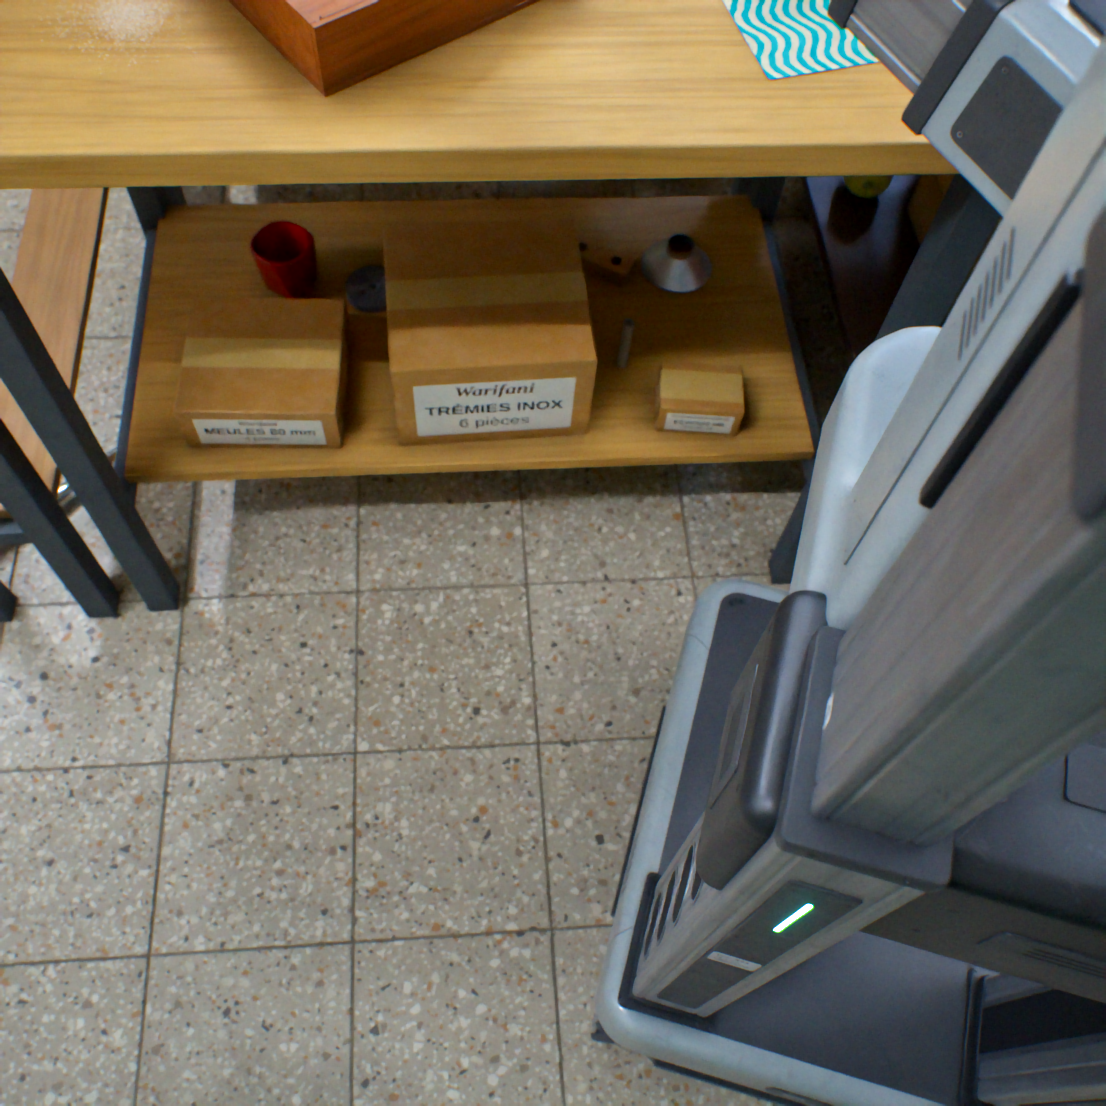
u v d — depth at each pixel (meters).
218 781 1.467
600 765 1.502
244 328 1.412
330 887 1.407
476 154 0.853
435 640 1.581
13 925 1.367
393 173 0.864
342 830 1.443
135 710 1.510
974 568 0.373
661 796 1.219
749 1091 1.213
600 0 0.944
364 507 1.684
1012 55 0.557
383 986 1.352
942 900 0.575
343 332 1.426
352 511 1.680
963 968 1.142
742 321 1.560
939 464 0.448
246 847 1.427
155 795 1.454
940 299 1.092
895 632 0.459
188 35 0.898
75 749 1.480
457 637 1.585
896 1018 1.115
